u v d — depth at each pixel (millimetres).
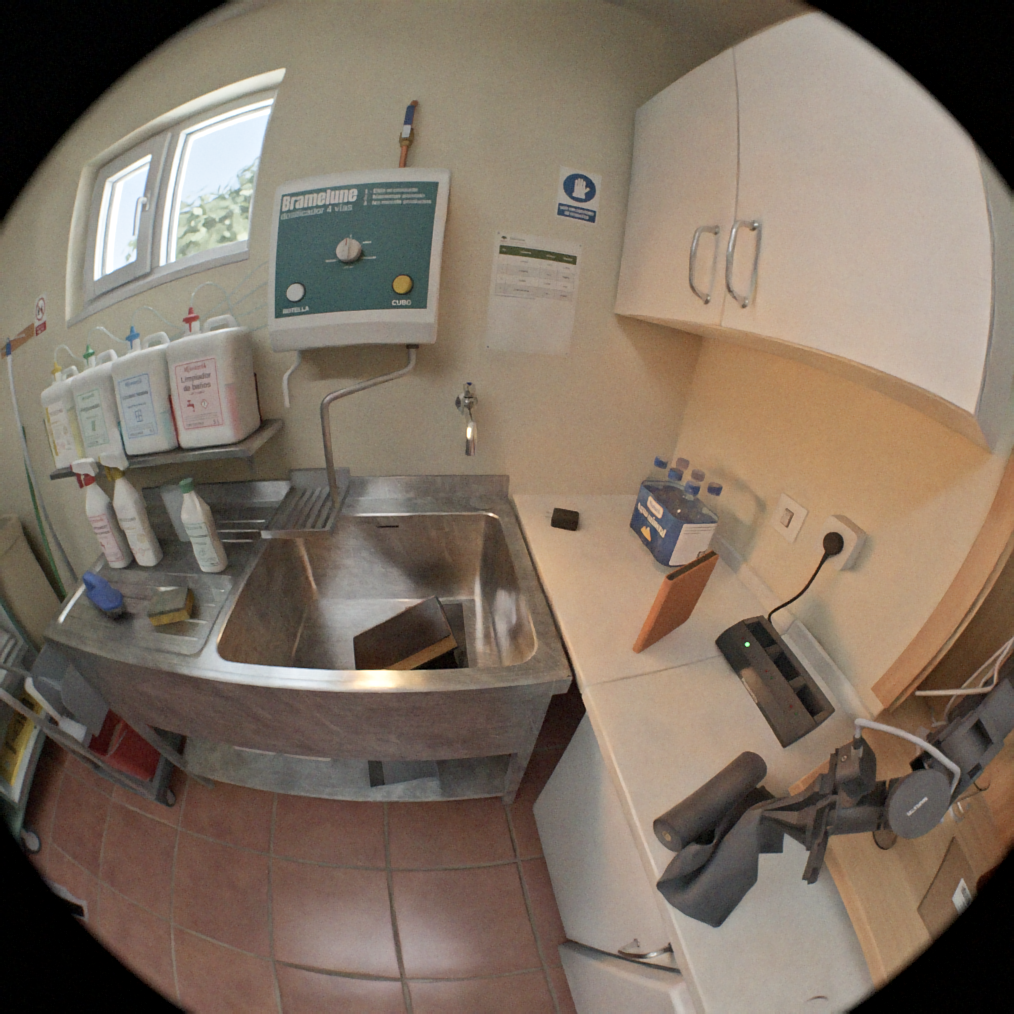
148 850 405
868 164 114
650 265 600
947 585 274
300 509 779
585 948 442
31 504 548
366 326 614
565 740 1255
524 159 554
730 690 502
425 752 612
